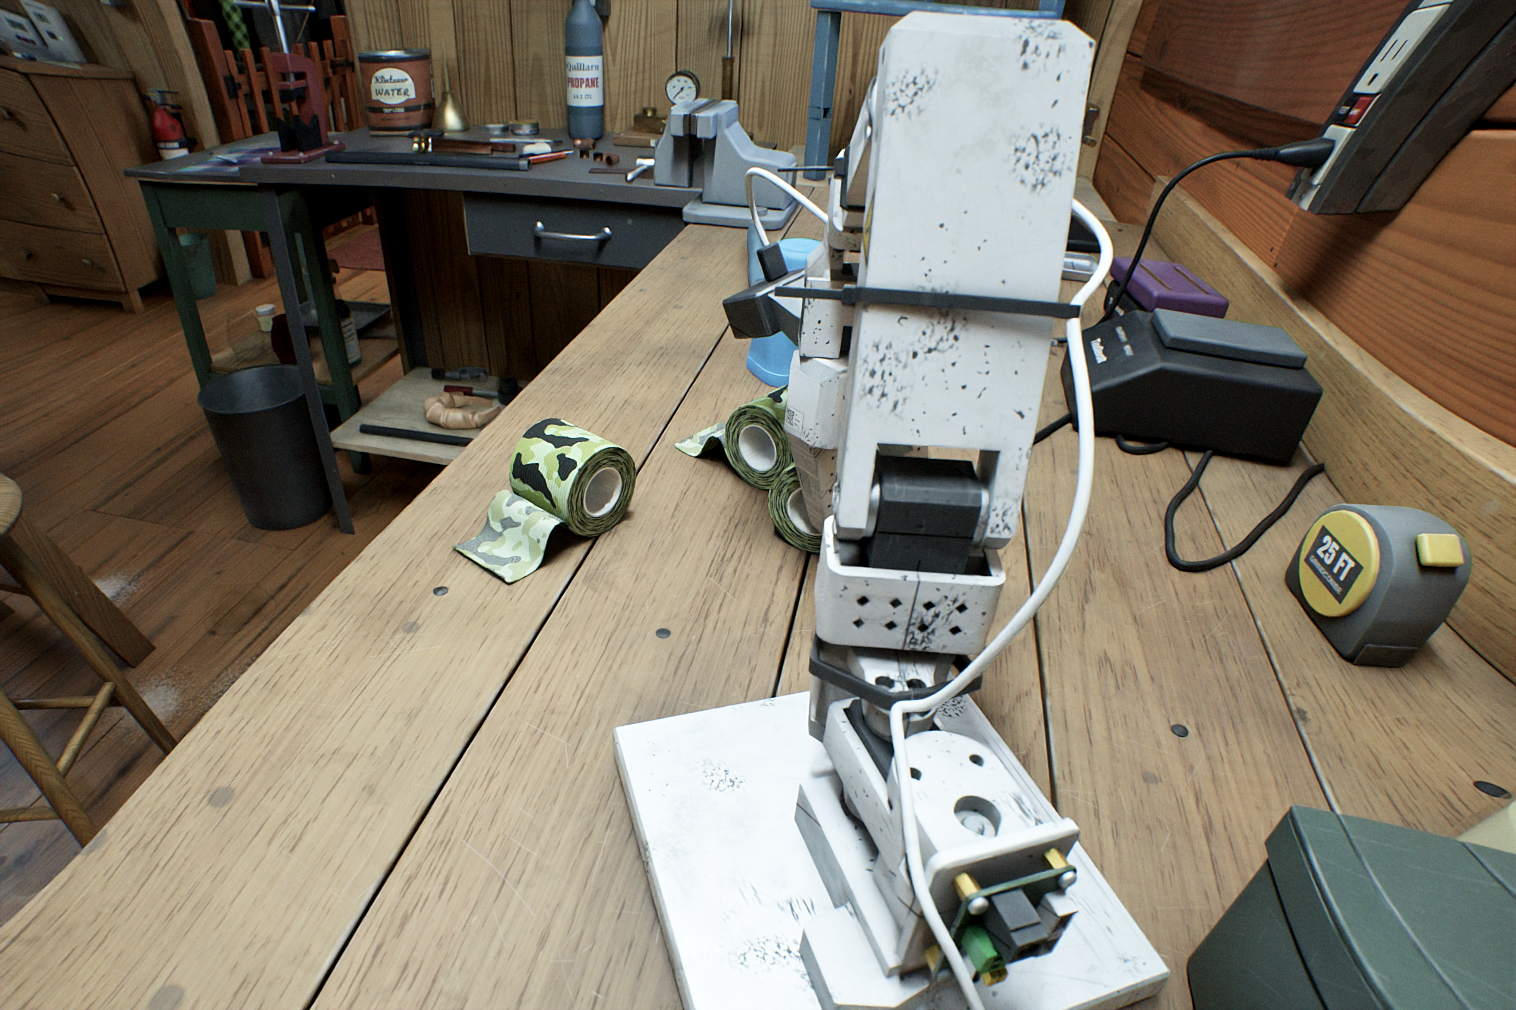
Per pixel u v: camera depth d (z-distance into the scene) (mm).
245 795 336
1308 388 547
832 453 418
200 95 3149
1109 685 401
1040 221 216
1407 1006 192
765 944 275
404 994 274
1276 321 691
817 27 1313
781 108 1700
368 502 2185
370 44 1814
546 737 366
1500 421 474
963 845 214
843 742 271
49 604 1161
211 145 3246
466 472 547
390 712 376
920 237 220
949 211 217
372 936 290
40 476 2267
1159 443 594
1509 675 408
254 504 2020
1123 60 1494
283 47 1475
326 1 4412
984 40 202
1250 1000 240
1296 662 416
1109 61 1498
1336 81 697
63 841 1330
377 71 1697
